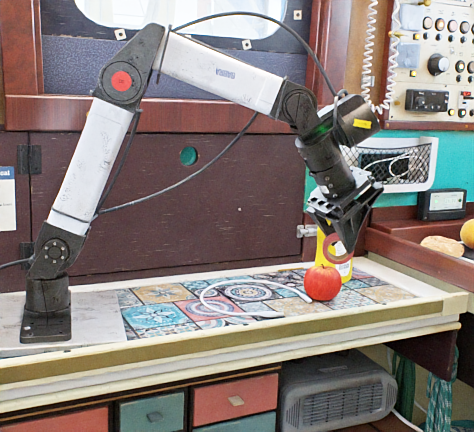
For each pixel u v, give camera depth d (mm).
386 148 1332
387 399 1250
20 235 1061
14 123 1013
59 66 1082
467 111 1471
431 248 1303
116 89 840
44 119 1033
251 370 1091
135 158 1125
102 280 1147
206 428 1073
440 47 1395
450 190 1473
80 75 1101
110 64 832
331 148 908
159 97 1176
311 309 1062
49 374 804
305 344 1008
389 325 1085
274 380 1117
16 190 1044
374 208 1416
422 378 1612
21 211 1054
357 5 1294
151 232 1169
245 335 931
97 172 881
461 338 1321
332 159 915
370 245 1395
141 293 1105
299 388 1157
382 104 1356
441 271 1201
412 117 1399
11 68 998
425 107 1373
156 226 1171
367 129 906
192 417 1055
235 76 873
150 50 834
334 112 892
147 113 1111
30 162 1037
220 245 1242
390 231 1362
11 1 979
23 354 831
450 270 1180
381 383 1235
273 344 961
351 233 980
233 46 1223
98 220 1117
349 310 1022
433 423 1296
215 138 1189
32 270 883
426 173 1410
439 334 1216
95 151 875
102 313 964
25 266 1072
